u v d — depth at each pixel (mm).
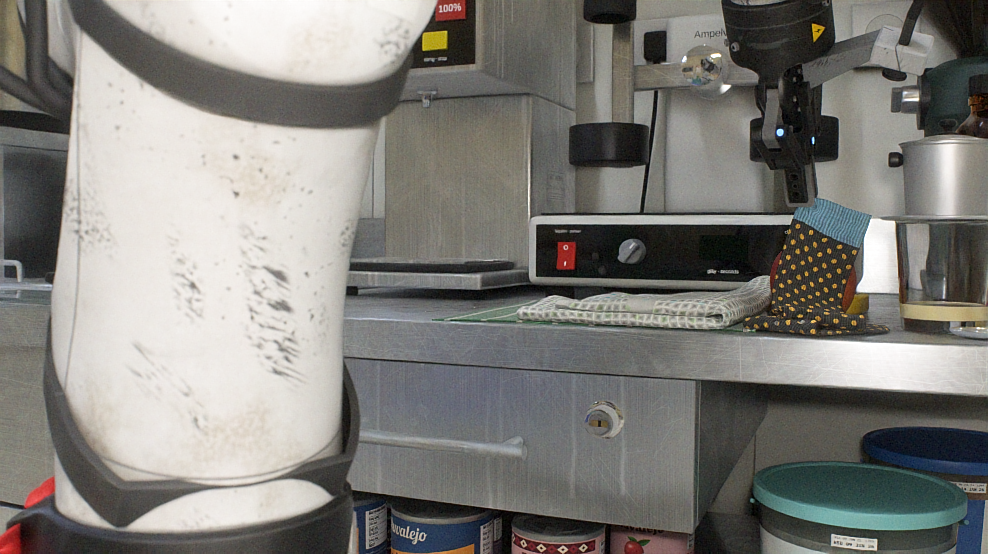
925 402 1174
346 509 353
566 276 1011
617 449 726
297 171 295
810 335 660
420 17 282
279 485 322
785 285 711
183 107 270
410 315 811
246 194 291
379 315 809
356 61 270
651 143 1281
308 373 330
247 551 311
